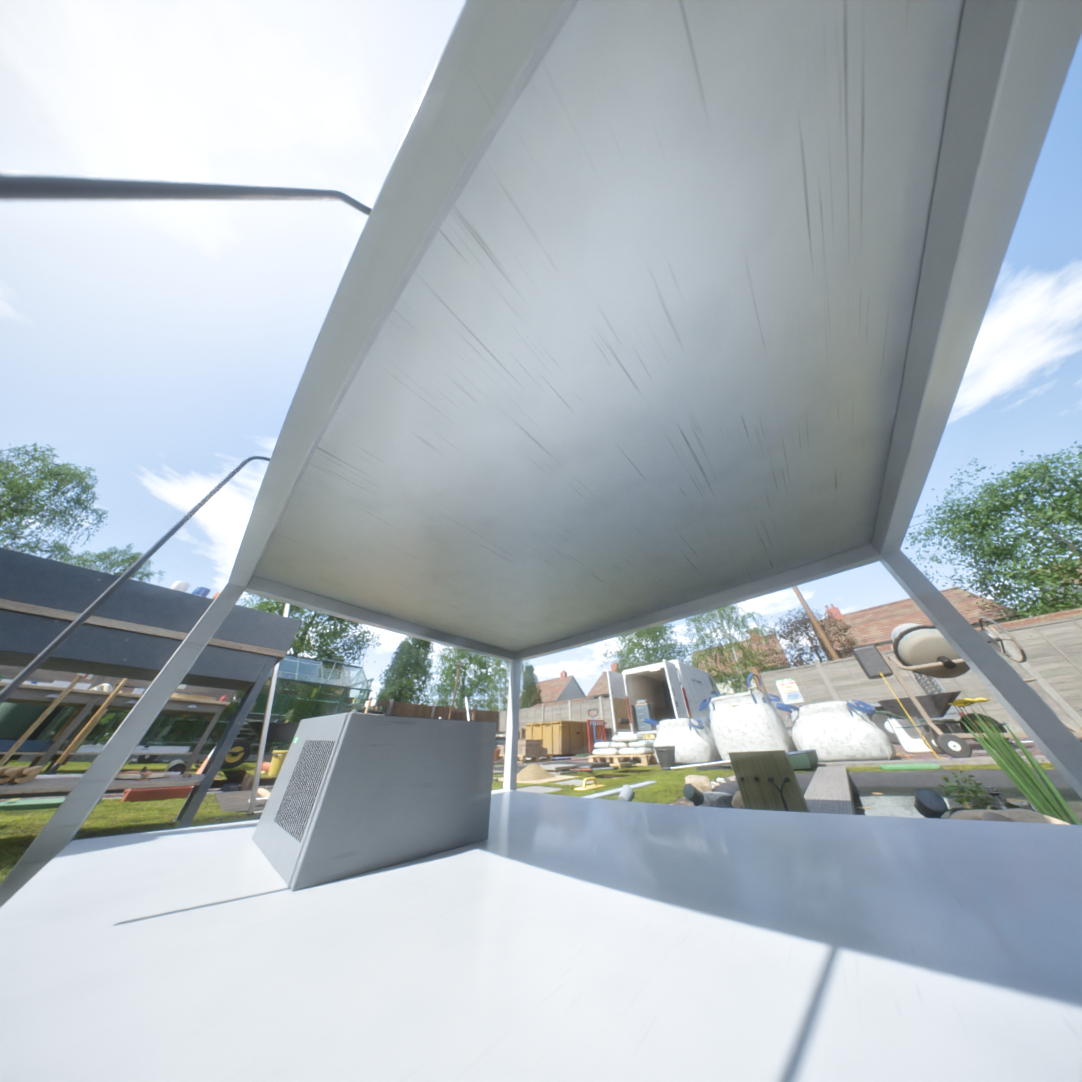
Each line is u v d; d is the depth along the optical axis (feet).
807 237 0.788
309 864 1.013
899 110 0.608
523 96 0.596
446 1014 0.514
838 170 0.684
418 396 1.160
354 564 2.200
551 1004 0.533
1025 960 0.546
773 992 0.533
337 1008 0.522
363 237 0.693
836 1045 0.428
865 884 0.884
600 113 0.617
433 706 38.851
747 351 1.044
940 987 0.509
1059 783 5.311
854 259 0.826
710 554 2.205
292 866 1.029
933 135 0.635
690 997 0.535
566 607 2.946
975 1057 0.393
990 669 1.515
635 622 3.221
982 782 5.984
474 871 1.141
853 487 1.641
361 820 1.182
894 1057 0.404
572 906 0.876
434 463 1.442
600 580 2.492
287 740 14.448
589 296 0.907
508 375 1.107
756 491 1.655
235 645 4.832
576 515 1.795
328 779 1.165
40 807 4.816
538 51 0.511
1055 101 0.530
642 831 1.595
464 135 0.572
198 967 0.608
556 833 1.622
